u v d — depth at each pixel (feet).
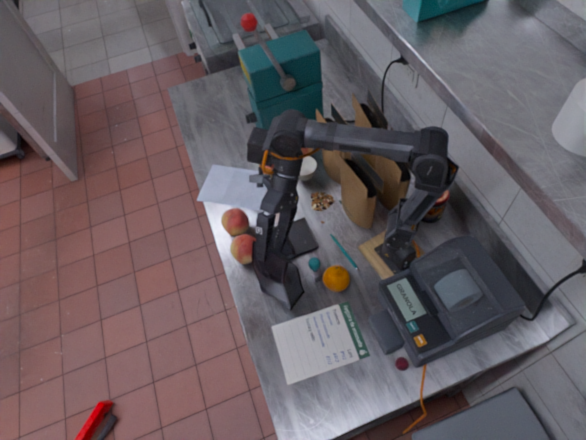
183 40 10.086
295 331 3.412
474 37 2.259
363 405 3.066
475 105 1.977
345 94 4.939
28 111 7.255
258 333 3.434
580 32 2.086
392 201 3.801
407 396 3.073
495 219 3.473
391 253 3.497
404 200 3.249
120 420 5.862
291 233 3.927
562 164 1.744
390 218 3.337
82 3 12.373
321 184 4.229
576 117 1.672
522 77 2.054
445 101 2.121
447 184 2.598
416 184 2.610
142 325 6.615
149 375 6.172
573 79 2.016
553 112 1.909
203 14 5.870
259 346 3.373
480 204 3.549
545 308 3.118
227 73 5.353
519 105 1.952
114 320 6.704
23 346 6.596
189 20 5.818
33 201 8.252
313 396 3.130
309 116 4.286
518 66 2.101
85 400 6.054
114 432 5.783
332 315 3.459
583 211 1.613
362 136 2.521
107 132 9.171
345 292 3.565
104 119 9.418
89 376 6.242
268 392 3.173
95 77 10.313
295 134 2.551
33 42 8.605
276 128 2.599
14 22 8.070
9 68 7.196
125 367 6.269
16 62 7.553
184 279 7.002
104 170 8.547
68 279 7.199
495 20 2.326
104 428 5.710
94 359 6.379
